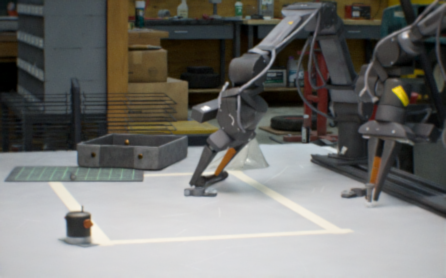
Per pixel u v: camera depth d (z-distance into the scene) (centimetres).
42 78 553.5
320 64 886.2
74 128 412.2
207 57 1171.9
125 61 556.3
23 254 178.8
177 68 1165.0
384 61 220.2
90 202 223.9
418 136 222.4
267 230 198.7
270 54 231.5
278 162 278.1
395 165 697.9
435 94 367.0
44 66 549.1
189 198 229.1
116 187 241.3
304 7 243.2
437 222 205.8
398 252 181.9
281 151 297.3
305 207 220.2
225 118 225.4
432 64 878.0
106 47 557.7
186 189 231.5
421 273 168.0
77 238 185.7
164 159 266.6
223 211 215.8
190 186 243.2
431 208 215.0
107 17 553.2
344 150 265.1
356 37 1148.7
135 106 660.9
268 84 1152.7
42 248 183.2
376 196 219.5
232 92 223.6
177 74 1165.8
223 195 232.7
